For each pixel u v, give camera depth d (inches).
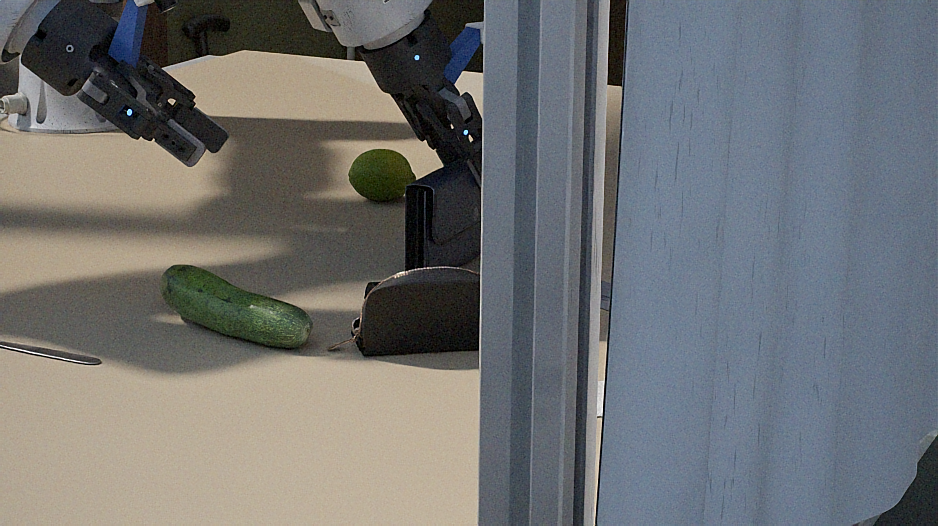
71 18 62.74
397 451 55.41
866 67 47.15
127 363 62.47
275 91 106.22
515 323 32.91
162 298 69.29
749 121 38.25
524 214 32.53
